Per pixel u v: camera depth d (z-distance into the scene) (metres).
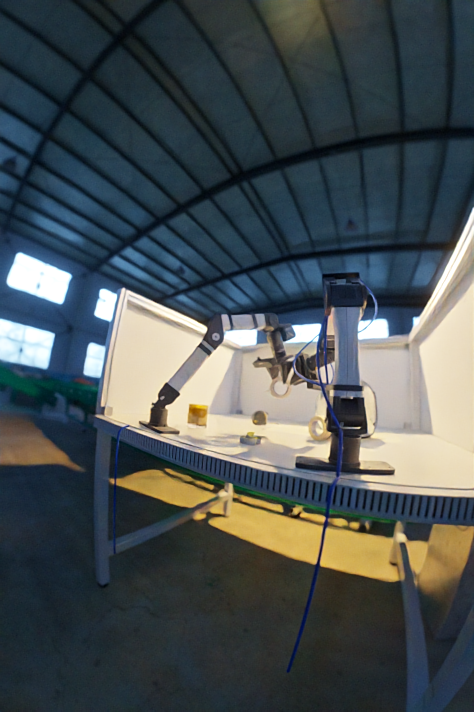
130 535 0.887
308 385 0.727
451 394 0.612
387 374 1.212
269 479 0.386
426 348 0.922
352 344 0.430
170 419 0.990
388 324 14.943
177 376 0.738
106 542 0.753
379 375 1.238
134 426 0.688
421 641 0.278
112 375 0.888
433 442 0.616
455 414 0.566
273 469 0.398
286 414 1.528
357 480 0.327
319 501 0.333
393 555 0.888
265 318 0.863
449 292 0.573
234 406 1.731
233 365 1.781
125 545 0.826
